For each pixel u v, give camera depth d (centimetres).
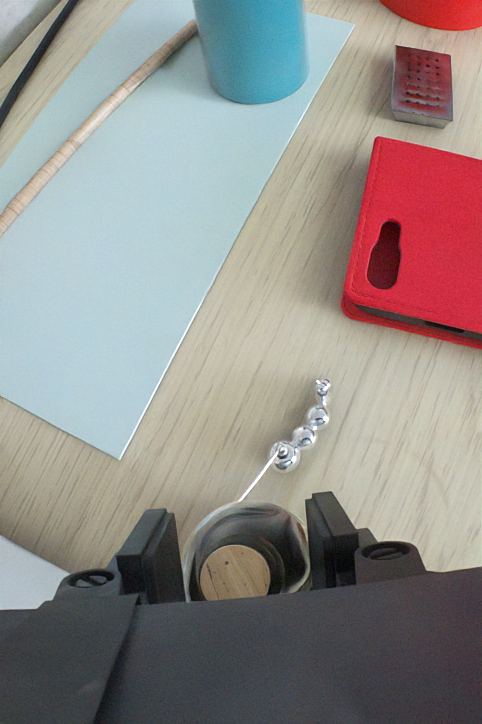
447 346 23.2
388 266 23.8
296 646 5.4
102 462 23.5
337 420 22.8
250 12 21.8
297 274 24.9
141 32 30.6
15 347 25.4
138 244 26.1
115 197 27.1
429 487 21.6
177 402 23.9
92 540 22.6
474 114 26.4
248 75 25.6
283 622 6.1
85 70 30.2
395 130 26.6
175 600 13.2
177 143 27.6
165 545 12.9
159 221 26.3
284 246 25.4
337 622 5.9
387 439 22.4
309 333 24.0
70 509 23.0
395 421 22.5
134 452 23.4
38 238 26.9
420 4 27.2
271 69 25.3
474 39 28.1
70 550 22.5
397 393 22.9
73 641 5.6
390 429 22.5
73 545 22.6
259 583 11.9
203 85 28.6
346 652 5.0
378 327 23.8
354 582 10.3
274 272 25.0
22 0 32.2
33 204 27.6
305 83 27.9
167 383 24.1
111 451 23.4
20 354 25.2
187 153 27.3
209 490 22.6
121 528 22.6
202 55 26.7
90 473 23.4
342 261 24.8
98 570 10.9
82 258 26.3
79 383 24.5
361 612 6.1
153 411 23.9
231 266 25.4
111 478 23.2
